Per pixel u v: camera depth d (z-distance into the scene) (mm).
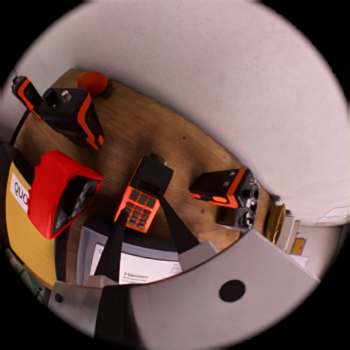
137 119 208
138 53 125
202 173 258
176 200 223
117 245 70
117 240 75
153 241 163
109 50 113
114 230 83
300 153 152
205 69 131
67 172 52
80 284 72
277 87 86
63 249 92
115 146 185
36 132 101
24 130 75
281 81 72
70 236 122
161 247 150
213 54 98
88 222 116
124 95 199
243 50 68
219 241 264
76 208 91
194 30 66
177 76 165
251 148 263
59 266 63
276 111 126
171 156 230
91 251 132
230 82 134
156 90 216
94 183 128
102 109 178
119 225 93
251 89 124
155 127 222
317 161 112
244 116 186
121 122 193
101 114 177
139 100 213
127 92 203
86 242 123
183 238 52
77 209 95
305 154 139
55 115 54
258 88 113
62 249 88
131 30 71
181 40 89
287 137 153
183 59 125
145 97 220
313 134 85
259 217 389
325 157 78
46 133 117
